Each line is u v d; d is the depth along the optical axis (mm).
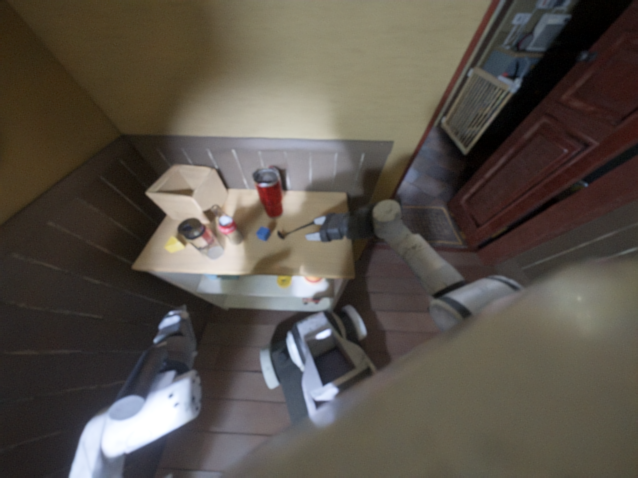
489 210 1320
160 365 284
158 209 757
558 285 64
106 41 429
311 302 1106
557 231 977
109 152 571
